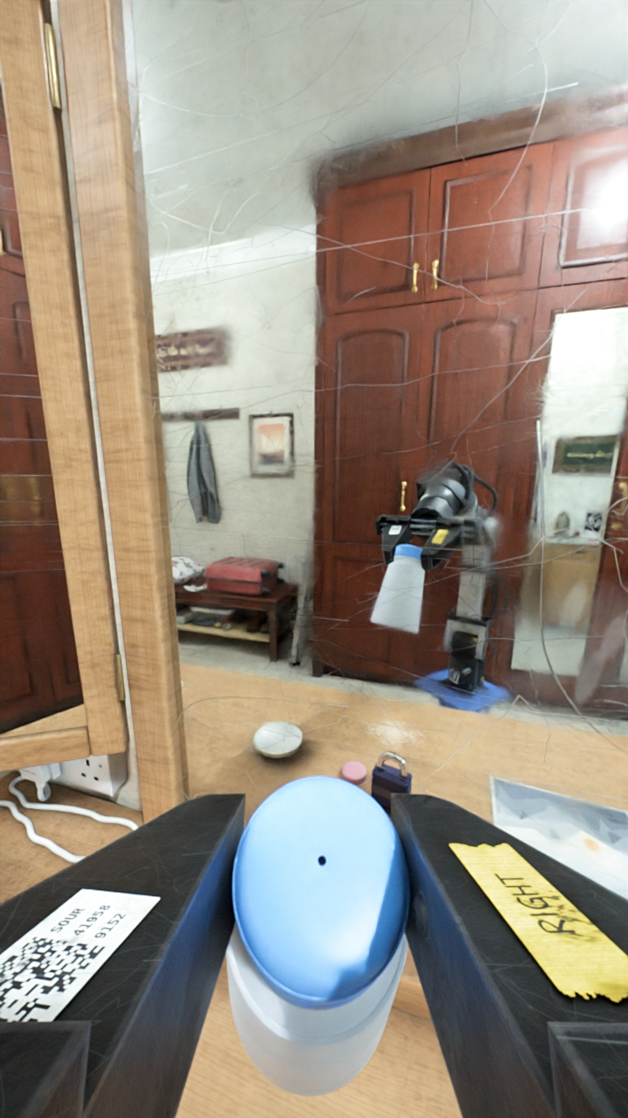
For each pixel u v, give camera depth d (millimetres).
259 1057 102
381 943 68
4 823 487
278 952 66
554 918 52
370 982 65
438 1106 264
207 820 83
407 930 80
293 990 64
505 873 62
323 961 65
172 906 55
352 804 86
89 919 52
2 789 542
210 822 82
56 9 332
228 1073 279
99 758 477
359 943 67
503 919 52
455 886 59
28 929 50
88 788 544
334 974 64
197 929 59
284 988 64
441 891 58
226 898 77
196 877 62
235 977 81
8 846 456
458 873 63
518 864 65
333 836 80
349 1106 264
